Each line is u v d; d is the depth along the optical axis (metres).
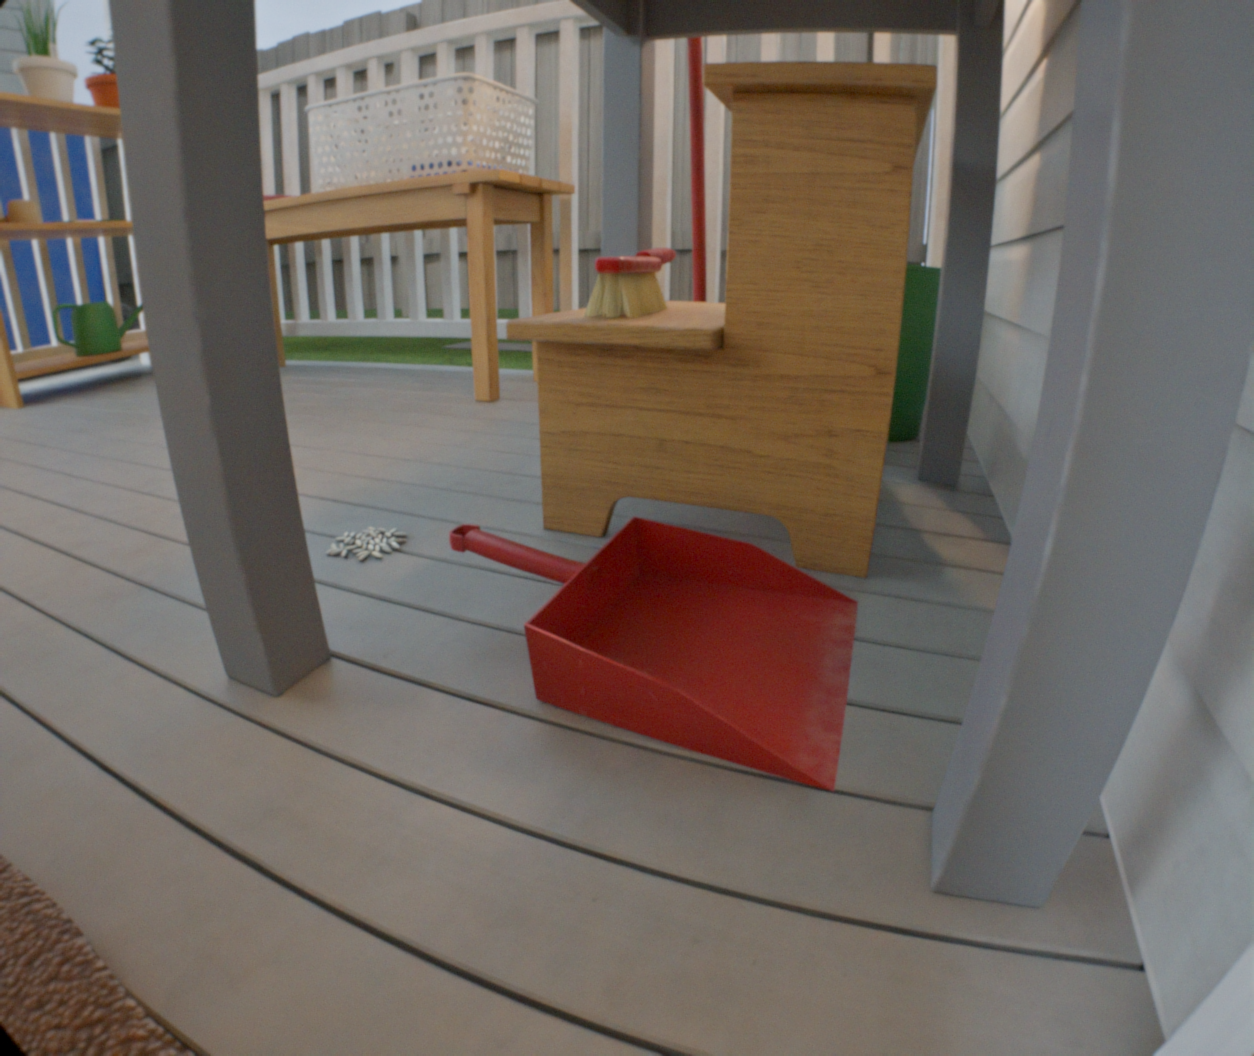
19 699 0.387
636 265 0.653
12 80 2.501
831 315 0.547
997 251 0.987
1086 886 0.282
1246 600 0.221
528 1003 0.247
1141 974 0.231
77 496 0.798
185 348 0.337
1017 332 0.794
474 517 0.749
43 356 1.747
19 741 0.348
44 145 1.815
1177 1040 0.152
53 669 0.425
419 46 1.434
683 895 0.297
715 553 0.591
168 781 0.338
